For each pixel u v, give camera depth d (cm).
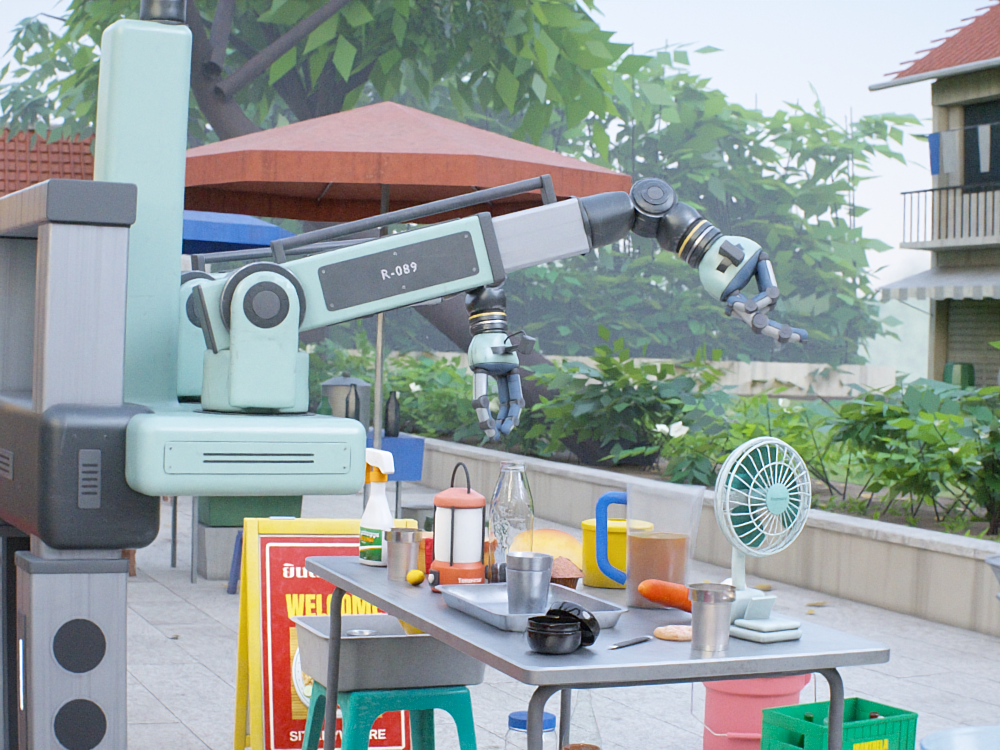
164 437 186.4
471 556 293.6
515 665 230.6
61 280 189.9
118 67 209.1
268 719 391.2
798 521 260.3
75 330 190.8
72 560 190.0
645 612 278.6
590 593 299.2
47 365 189.3
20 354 222.1
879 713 448.0
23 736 190.7
